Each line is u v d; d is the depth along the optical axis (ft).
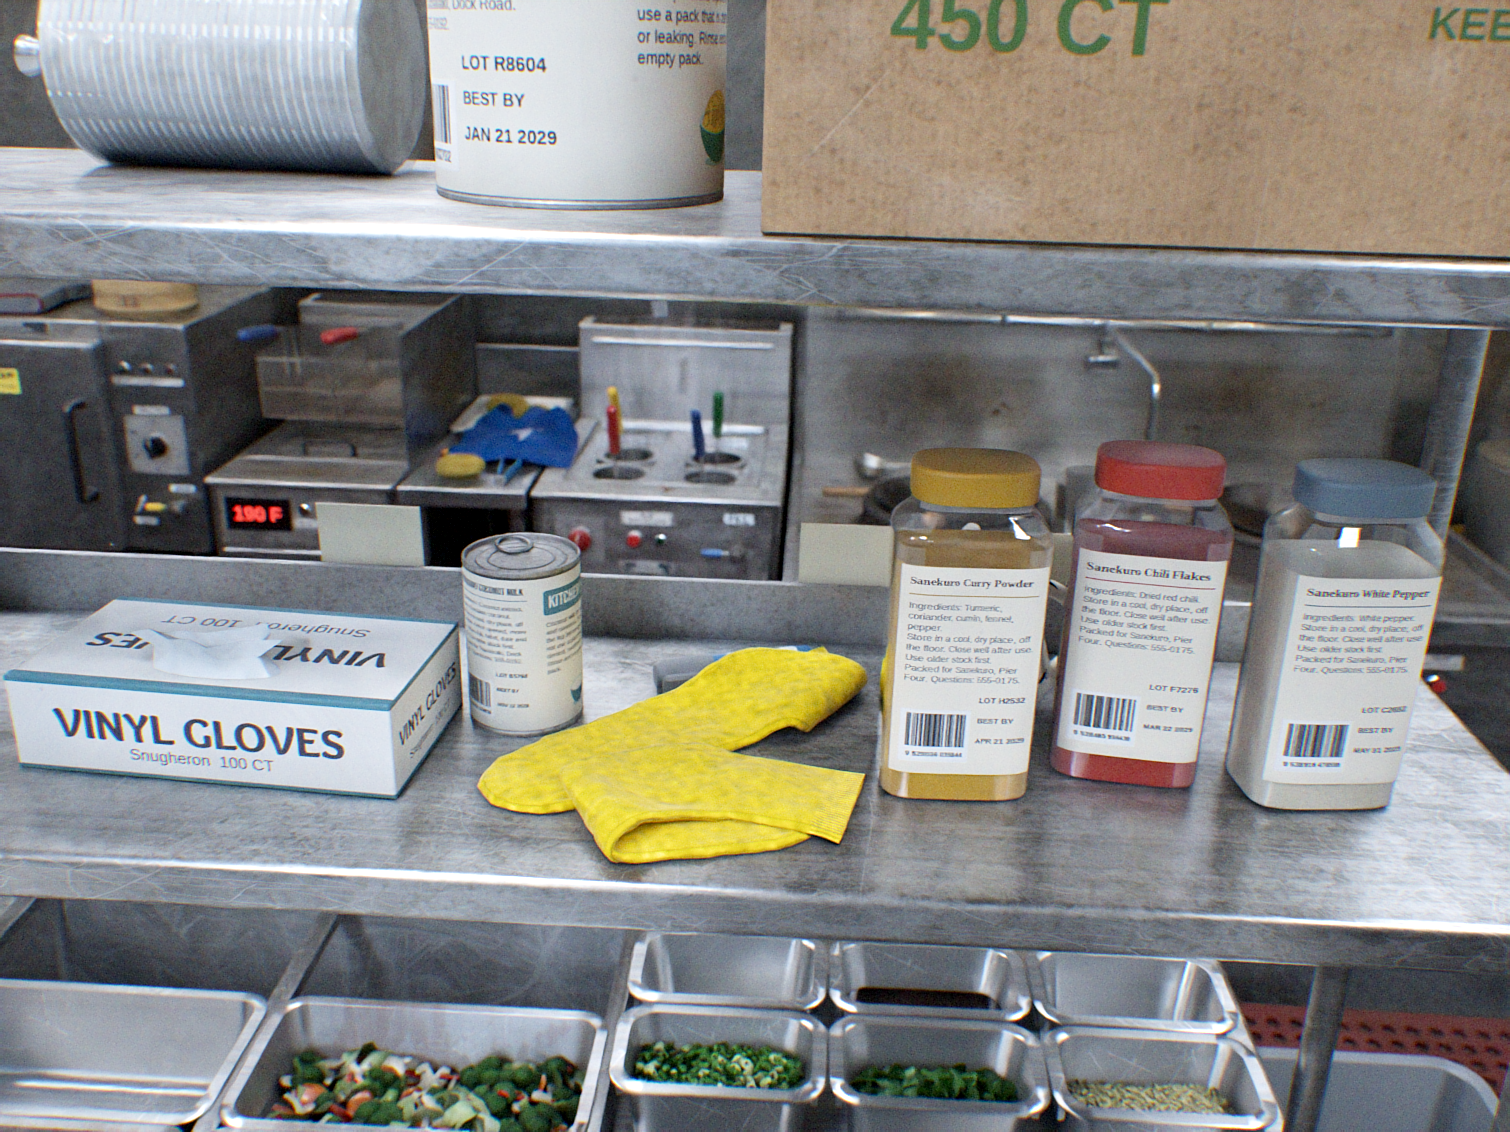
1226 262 1.975
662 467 10.180
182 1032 4.432
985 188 1.968
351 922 4.998
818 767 2.770
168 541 9.878
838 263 2.003
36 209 2.075
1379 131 1.914
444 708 2.893
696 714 2.974
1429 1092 4.978
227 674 2.655
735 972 4.208
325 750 2.623
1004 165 1.955
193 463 9.657
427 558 9.747
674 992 4.233
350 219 2.063
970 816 2.645
